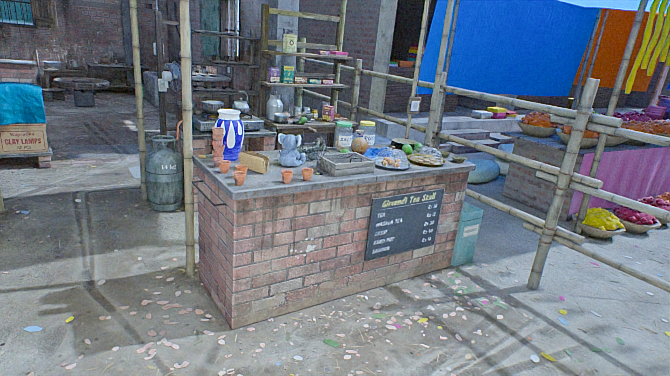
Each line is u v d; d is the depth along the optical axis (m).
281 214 2.458
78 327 2.448
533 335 2.771
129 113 7.742
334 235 2.732
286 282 2.639
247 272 2.459
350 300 2.936
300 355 2.395
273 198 2.392
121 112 7.752
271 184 2.381
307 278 2.721
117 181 4.590
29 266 2.968
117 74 9.709
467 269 3.509
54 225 3.546
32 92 4.488
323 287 2.819
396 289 3.122
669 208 4.855
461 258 3.545
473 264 3.601
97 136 6.139
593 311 3.109
